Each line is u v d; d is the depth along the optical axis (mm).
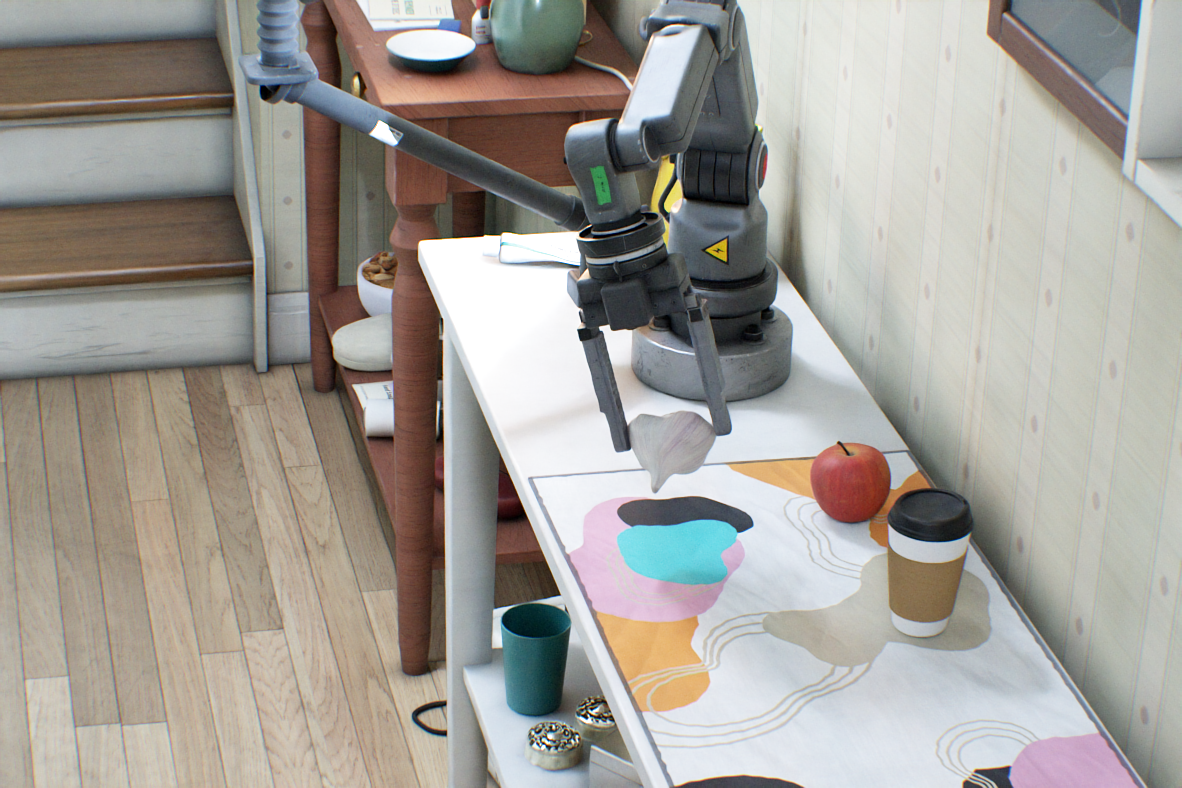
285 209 4266
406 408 3366
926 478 2367
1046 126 2098
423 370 3343
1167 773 1955
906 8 2392
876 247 2522
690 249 2463
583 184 2118
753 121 2392
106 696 3474
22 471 4011
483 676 2936
